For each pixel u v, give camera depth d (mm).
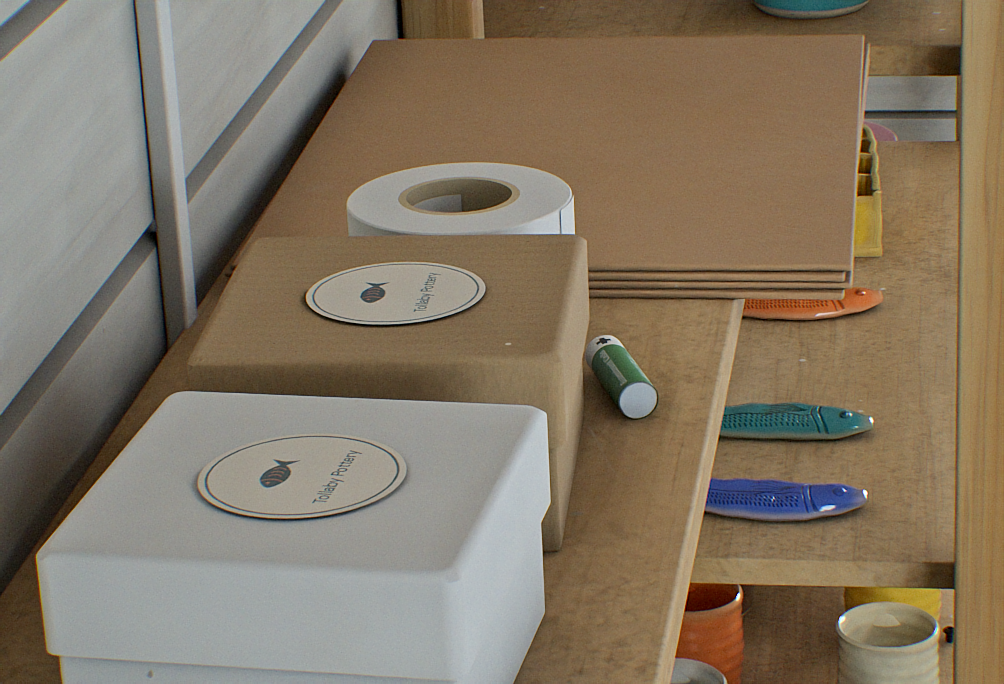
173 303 1145
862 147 2366
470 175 1120
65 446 1023
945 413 1951
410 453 850
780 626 2370
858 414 1923
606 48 1457
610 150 1300
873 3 1714
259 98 1314
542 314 952
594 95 1381
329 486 828
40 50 990
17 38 970
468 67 1436
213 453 857
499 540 817
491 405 880
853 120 1326
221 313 964
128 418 1065
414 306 961
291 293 982
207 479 837
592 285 1160
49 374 1010
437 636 778
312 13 1410
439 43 1480
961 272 1628
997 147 1598
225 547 796
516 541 839
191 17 1186
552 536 940
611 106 1363
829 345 2076
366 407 884
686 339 1113
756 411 1932
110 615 797
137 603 794
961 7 1574
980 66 1582
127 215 1097
